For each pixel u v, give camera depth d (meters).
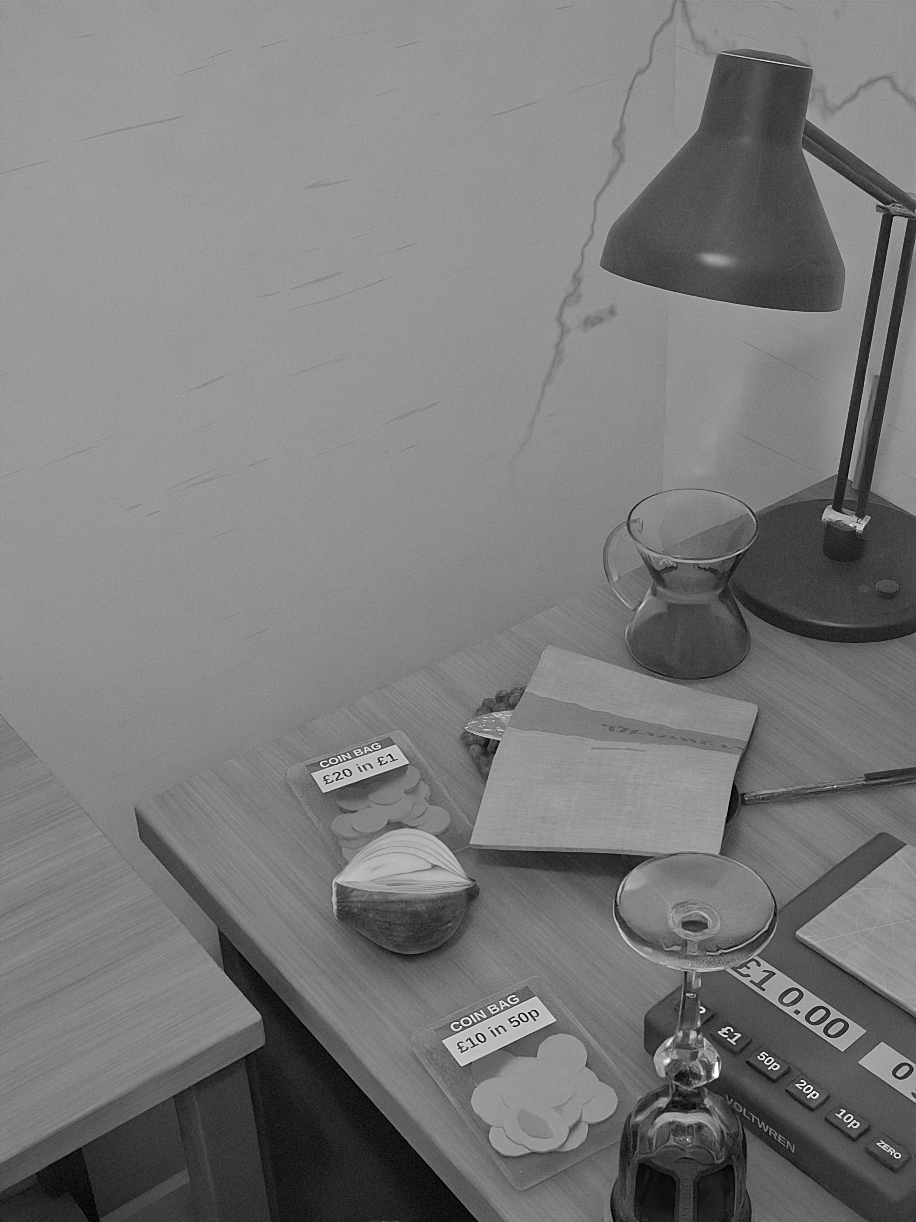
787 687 1.257
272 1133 1.370
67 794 1.189
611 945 1.069
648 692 1.227
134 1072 1.000
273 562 1.448
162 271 1.266
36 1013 1.037
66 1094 0.989
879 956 1.002
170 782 1.491
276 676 1.507
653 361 1.605
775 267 0.957
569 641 1.309
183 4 1.183
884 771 1.166
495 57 1.352
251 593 1.450
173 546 1.382
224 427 1.359
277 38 1.236
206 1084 1.043
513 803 1.110
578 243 1.487
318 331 1.370
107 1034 1.023
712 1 1.400
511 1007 1.011
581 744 1.146
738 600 1.341
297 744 1.229
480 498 1.554
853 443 1.312
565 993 1.040
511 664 1.290
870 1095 0.934
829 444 1.480
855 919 1.025
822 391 1.463
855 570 1.329
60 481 1.295
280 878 1.125
